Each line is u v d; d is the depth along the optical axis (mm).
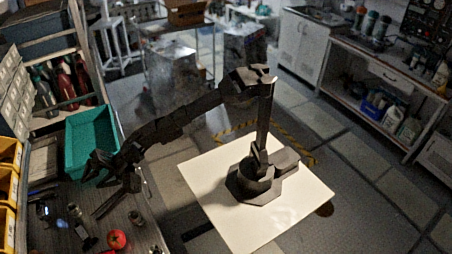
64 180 835
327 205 1736
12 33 768
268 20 3966
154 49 1918
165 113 2305
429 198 1700
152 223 726
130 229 705
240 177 801
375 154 2131
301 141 2283
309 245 1501
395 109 2038
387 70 1890
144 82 2862
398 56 2069
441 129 1705
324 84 2799
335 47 2582
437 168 1766
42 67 1045
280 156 880
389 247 1424
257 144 729
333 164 2055
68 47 937
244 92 527
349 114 2616
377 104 2236
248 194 807
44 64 1152
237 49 2261
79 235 658
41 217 652
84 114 1060
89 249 640
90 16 3014
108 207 761
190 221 1659
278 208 773
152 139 598
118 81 3149
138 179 577
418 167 1979
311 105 2734
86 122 1090
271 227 721
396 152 2144
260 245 676
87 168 577
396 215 1616
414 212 1615
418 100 2159
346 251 1443
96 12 2985
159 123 597
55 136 975
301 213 755
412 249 1384
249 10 3887
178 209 1732
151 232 702
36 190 776
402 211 1637
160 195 1821
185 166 911
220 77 3197
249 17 4156
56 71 973
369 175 1940
